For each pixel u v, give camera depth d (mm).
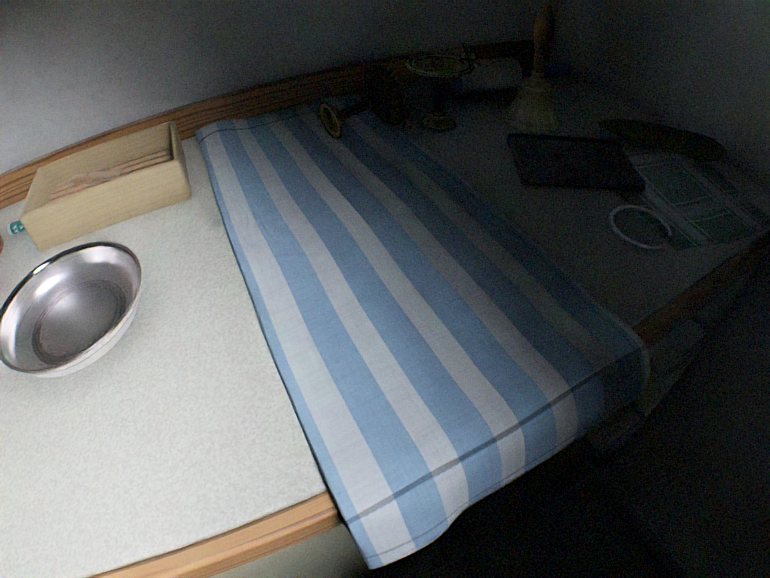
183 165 462
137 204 438
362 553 248
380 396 290
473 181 471
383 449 260
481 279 363
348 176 477
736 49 448
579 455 663
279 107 608
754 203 449
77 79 459
